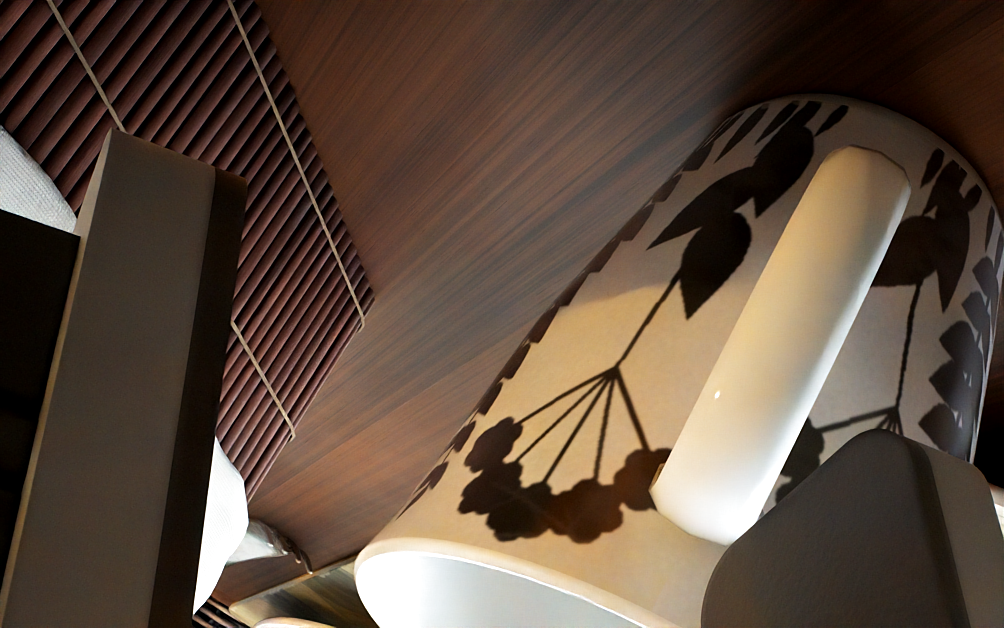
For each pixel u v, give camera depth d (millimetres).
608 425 174
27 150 217
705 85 219
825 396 176
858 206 144
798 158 197
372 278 331
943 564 76
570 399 179
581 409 177
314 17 251
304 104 278
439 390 370
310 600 622
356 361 379
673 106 227
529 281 299
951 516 79
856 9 191
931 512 78
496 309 316
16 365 56
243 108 261
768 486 146
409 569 213
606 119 238
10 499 53
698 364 176
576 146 249
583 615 241
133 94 232
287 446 467
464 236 295
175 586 50
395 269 322
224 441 301
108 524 50
